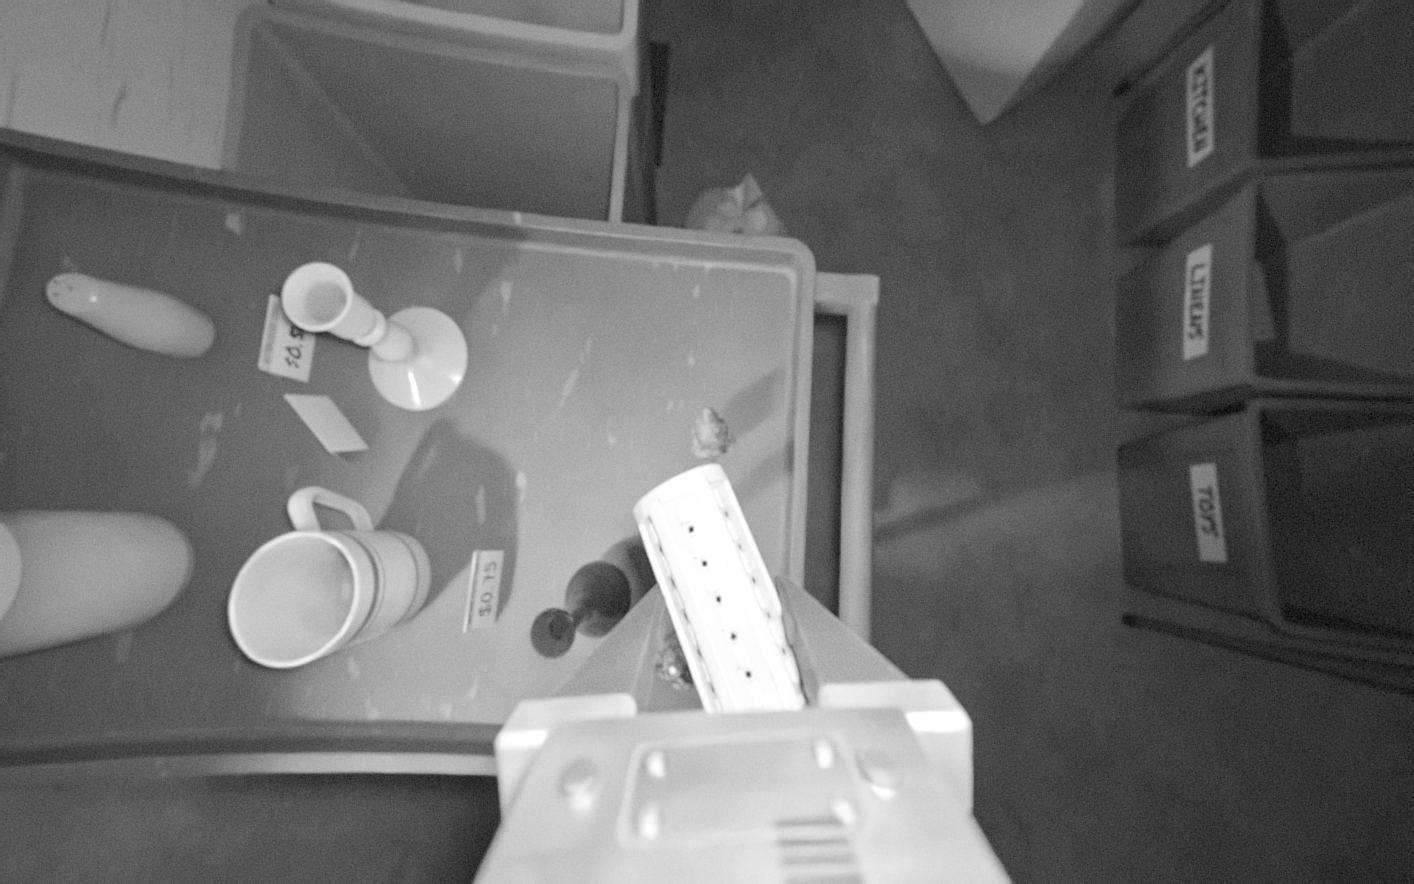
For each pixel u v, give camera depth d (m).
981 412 1.380
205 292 0.472
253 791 1.233
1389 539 1.120
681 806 0.068
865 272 1.426
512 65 0.664
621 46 0.669
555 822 0.068
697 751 0.077
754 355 0.475
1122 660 1.305
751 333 0.478
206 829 1.224
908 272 1.428
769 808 0.067
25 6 0.520
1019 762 1.269
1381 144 1.203
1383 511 1.128
